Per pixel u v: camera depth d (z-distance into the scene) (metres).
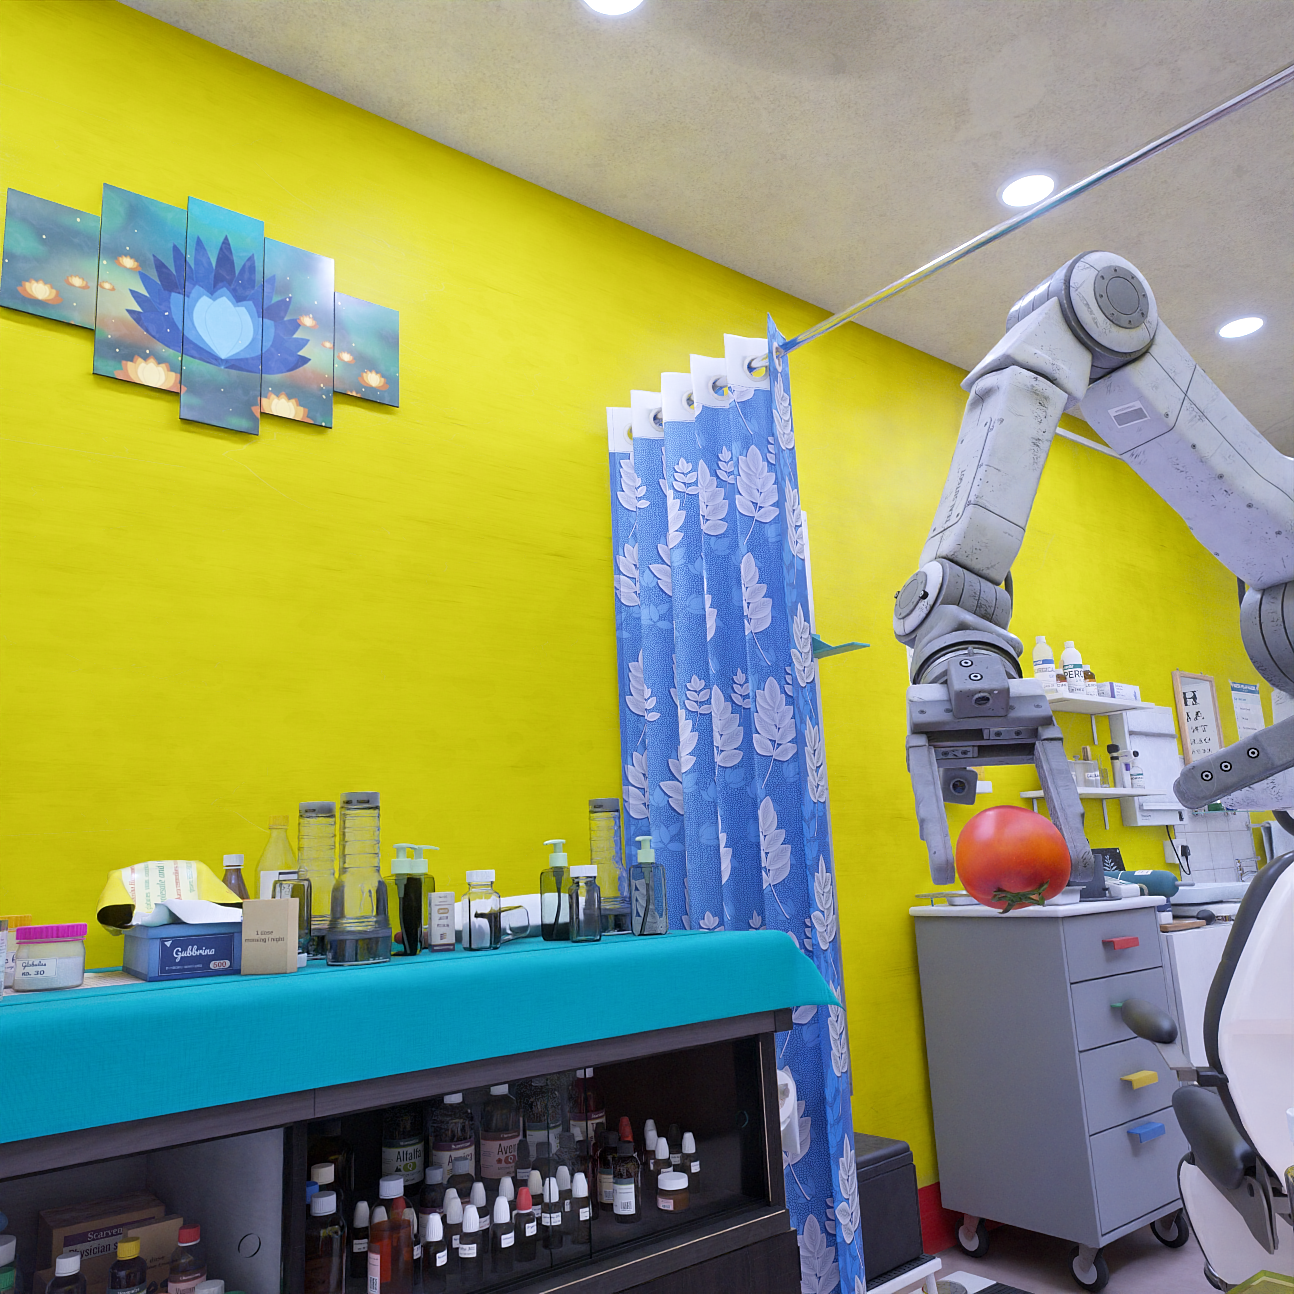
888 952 3.019
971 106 2.507
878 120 2.538
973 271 3.214
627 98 2.426
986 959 2.870
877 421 3.460
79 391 1.923
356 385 2.261
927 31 2.274
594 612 2.575
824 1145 2.029
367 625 2.192
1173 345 0.860
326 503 2.185
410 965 1.510
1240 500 0.856
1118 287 0.828
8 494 1.820
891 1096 2.918
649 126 2.520
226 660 1.999
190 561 1.990
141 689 1.895
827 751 3.013
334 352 2.242
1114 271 0.831
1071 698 3.523
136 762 1.868
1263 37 2.342
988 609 0.738
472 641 2.343
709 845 2.286
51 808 1.774
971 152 2.670
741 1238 1.661
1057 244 3.094
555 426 2.605
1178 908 3.789
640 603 2.480
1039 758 0.622
